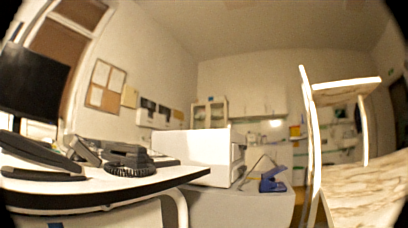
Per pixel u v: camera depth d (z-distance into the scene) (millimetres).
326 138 2121
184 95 3069
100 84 1297
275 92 2493
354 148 1708
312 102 383
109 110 1430
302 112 2398
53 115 349
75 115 1031
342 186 194
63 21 717
